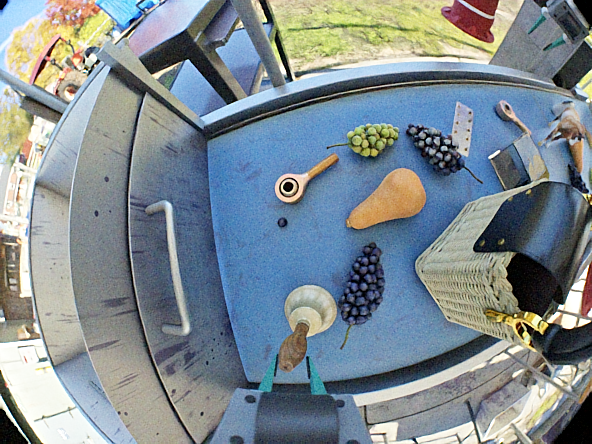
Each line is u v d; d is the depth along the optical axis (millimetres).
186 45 340
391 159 291
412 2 1309
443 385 792
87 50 2493
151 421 90
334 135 319
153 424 89
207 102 732
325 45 1423
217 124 356
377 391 207
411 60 1231
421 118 287
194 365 187
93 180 133
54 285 296
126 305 141
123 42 152
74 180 110
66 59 1954
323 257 293
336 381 264
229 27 392
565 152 158
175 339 179
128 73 165
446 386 781
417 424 743
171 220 185
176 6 398
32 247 251
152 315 163
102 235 137
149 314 159
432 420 712
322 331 274
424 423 726
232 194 345
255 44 232
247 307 307
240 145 358
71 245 100
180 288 171
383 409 871
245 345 297
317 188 312
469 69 241
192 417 134
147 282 172
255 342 294
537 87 197
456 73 257
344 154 310
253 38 220
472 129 259
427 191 270
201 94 753
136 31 468
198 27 330
